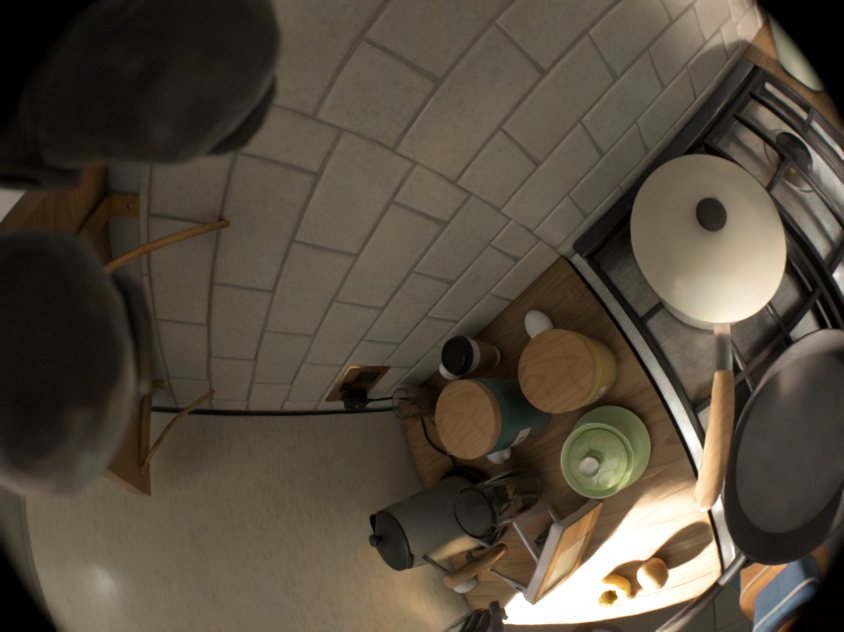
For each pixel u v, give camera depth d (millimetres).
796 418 109
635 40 131
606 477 266
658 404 291
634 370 326
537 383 315
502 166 263
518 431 355
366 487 576
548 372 305
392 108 185
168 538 273
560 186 305
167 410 426
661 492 260
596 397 301
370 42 134
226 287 272
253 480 447
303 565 392
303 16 99
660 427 284
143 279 208
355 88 162
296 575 371
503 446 349
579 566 320
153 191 152
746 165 172
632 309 319
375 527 443
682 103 198
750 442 160
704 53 111
